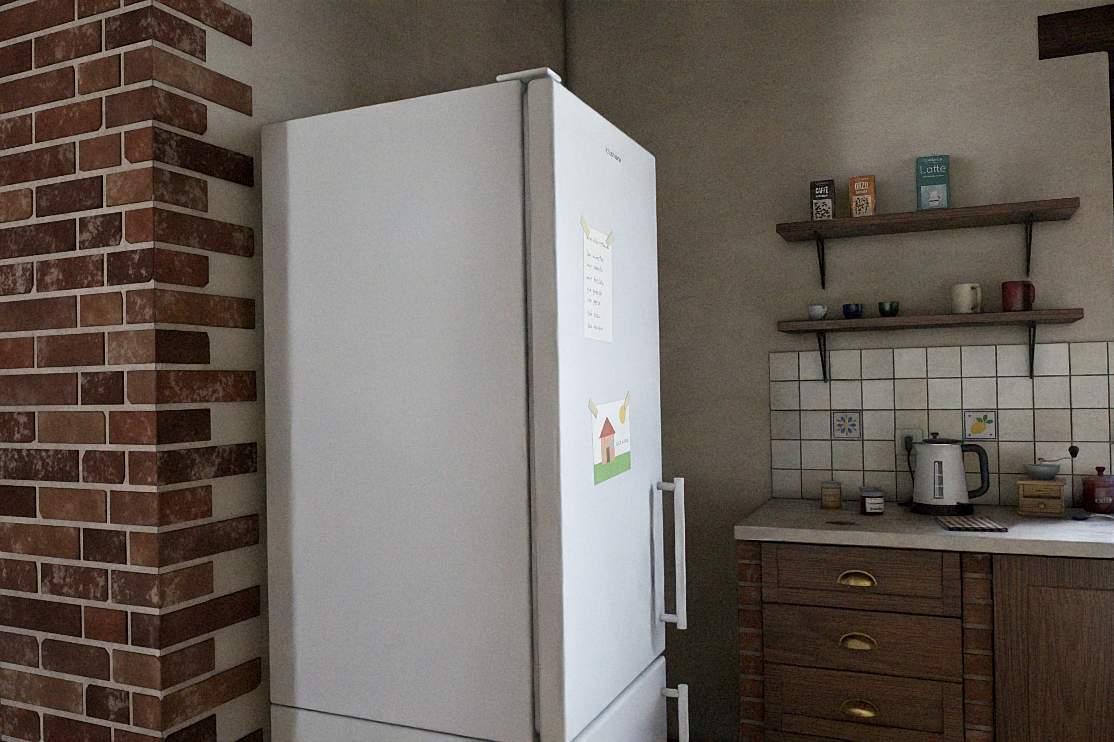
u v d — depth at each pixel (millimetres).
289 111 1914
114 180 1610
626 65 3267
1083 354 2649
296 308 1718
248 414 1781
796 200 3011
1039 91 2708
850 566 2369
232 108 1753
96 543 1626
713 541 3127
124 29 1601
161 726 1559
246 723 1754
